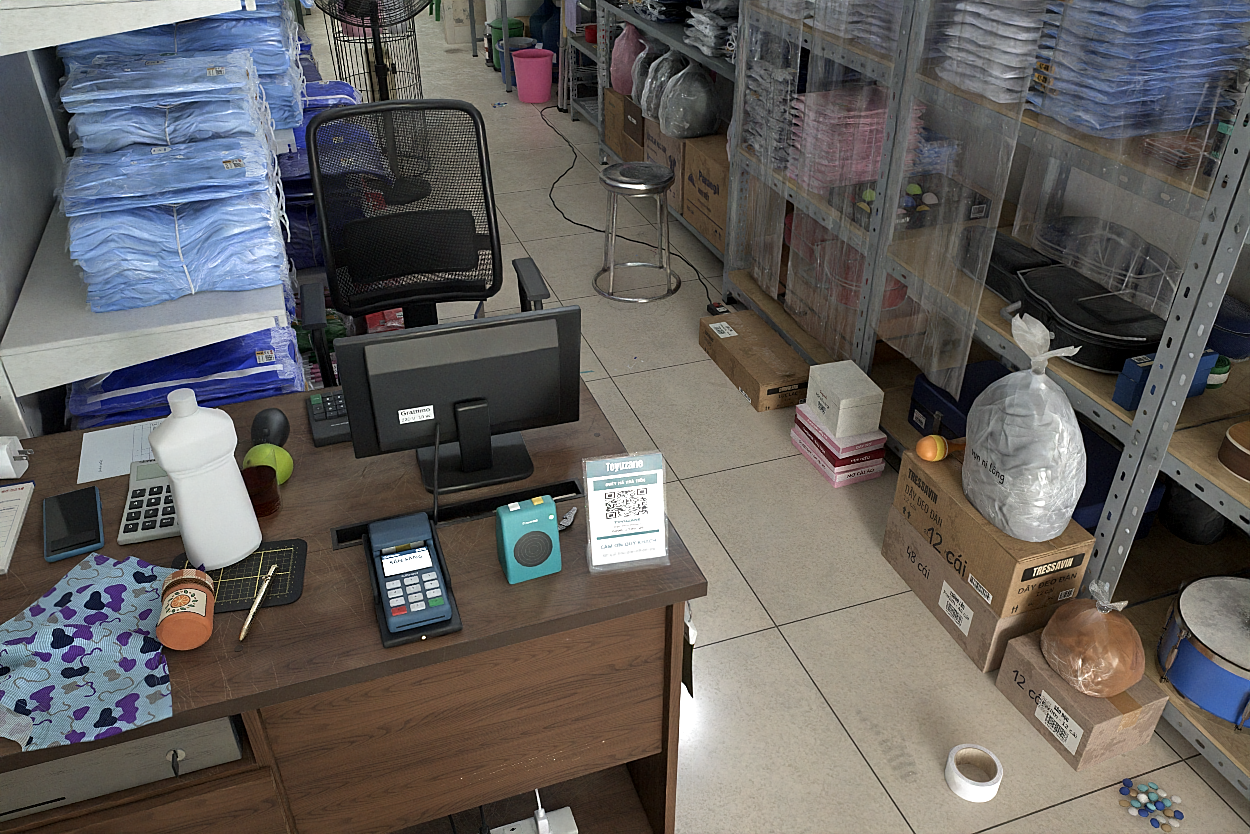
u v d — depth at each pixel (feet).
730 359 10.336
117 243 5.359
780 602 7.629
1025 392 6.247
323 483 4.876
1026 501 6.351
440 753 4.493
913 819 6.028
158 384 5.793
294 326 9.890
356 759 4.332
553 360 4.747
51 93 7.766
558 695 4.553
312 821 4.447
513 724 4.555
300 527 4.588
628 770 5.876
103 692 3.743
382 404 4.612
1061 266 7.791
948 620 7.306
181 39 7.951
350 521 4.623
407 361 4.520
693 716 6.702
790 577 7.868
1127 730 6.265
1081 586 6.903
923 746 6.483
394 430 4.734
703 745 6.499
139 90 5.815
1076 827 5.975
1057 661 6.333
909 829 5.970
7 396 5.301
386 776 4.454
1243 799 6.133
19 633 4.007
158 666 3.846
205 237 5.517
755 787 6.226
